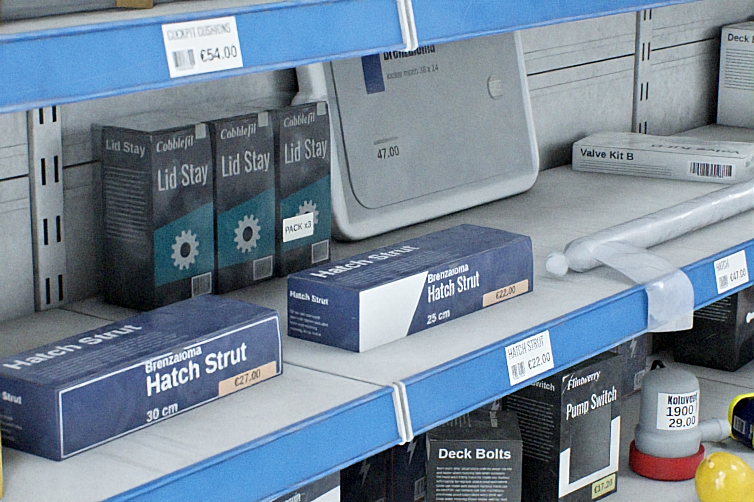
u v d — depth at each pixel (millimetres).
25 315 1460
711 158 1986
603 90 2157
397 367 1317
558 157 2096
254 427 1186
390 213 1732
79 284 1504
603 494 1849
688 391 1885
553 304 1490
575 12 1374
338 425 1217
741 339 2279
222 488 1125
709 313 2274
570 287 1544
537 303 1493
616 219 1808
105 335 1218
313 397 1248
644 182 1992
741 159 1972
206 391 1229
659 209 1855
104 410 1146
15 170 1428
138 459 1125
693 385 1889
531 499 1810
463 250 1465
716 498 1765
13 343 1371
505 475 1659
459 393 1327
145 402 1177
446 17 1242
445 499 1665
